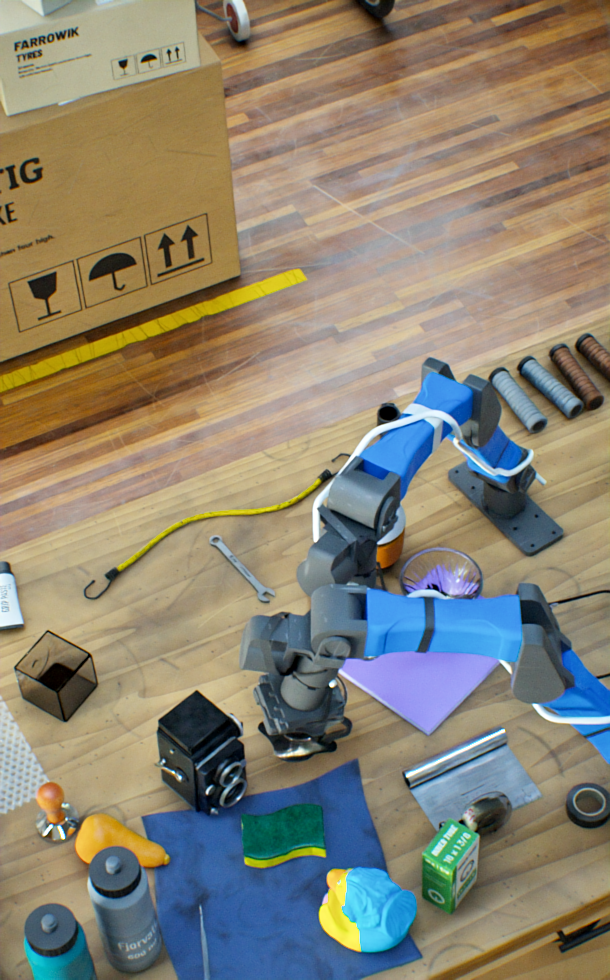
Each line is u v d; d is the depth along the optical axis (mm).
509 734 2591
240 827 2519
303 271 4446
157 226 4225
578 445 2918
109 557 2827
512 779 2544
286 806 2536
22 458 4117
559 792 2529
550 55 4916
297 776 2566
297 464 2924
